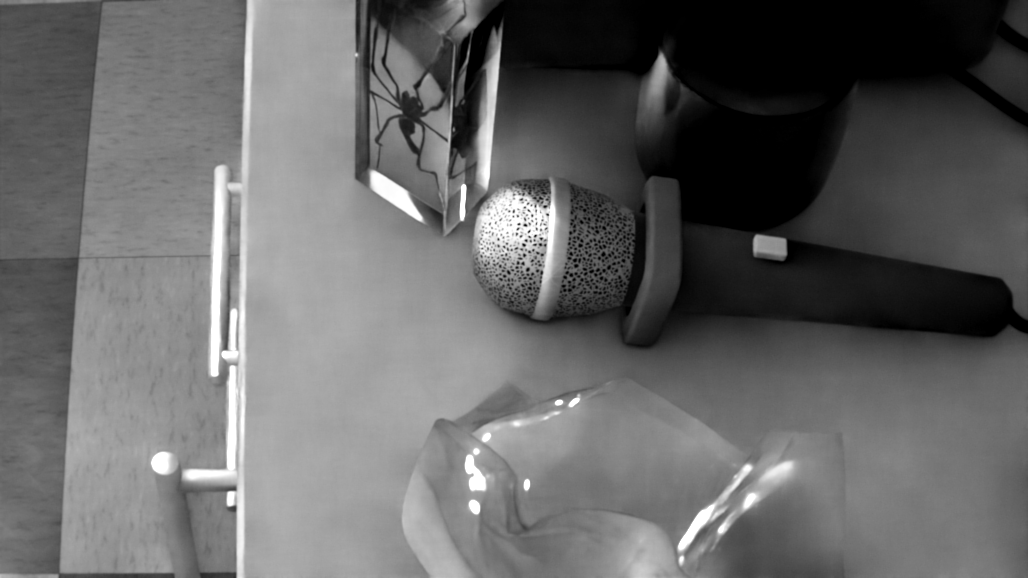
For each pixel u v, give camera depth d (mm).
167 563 1468
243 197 732
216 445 1532
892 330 718
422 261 720
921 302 696
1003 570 662
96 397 1548
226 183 1207
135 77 1745
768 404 695
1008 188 762
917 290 696
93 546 1471
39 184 1667
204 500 1503
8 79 1734
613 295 682
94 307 1598
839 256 696
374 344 698
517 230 668
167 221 1654
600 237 672
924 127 777
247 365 688
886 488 678
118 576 1458
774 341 711
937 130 776
